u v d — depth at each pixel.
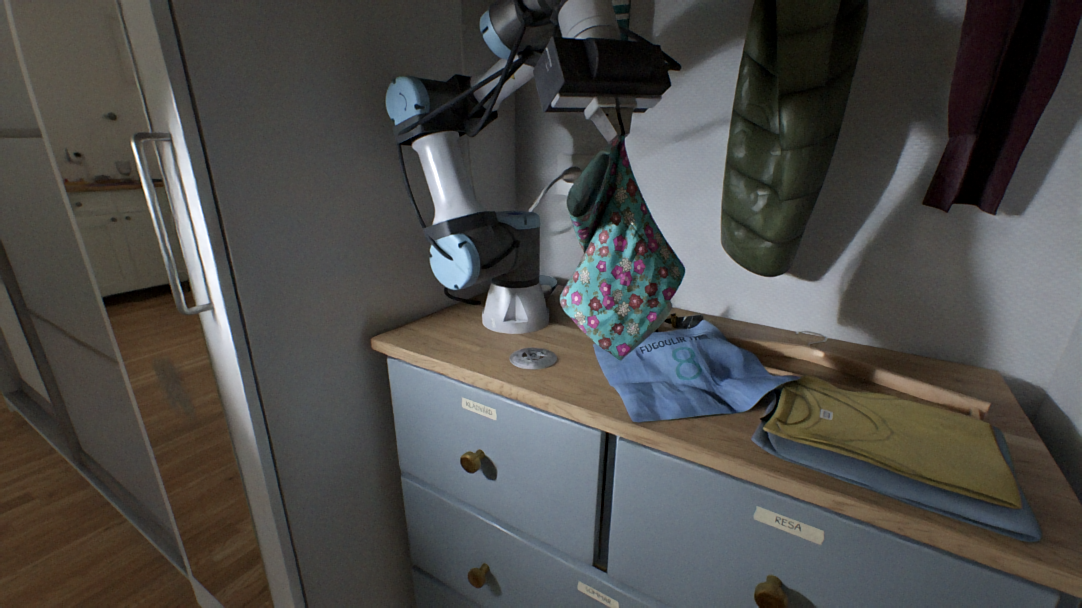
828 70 0.660
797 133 0.660
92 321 1.138
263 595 0.880
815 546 0.510
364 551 0.935
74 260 1.073
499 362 0.745
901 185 0.756
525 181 1.126
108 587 1.315
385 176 0.807
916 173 0.742
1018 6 0.570
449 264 0.723
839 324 0.860
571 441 0.653
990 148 0.675
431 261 0.742
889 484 0.470
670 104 0.904
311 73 0.666
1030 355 0.734
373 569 0.966
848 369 0.725
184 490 0.957
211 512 0.904
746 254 0.807
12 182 1.156
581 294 0.553
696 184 0.922
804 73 0.635
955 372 0.737
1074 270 0.682
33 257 1.253
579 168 1.009
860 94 0.750
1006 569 0.420
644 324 0.545
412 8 0.787
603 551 0.709
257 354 0.678
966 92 0.614
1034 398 0.746
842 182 0.796
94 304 1.090
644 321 0.545
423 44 0.820
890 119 0.740
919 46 0.699
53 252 1.142
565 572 0.738
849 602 0.509
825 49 0.622
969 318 0.759
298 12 0.636
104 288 0.856
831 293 0.852
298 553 0.804
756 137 0.755
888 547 0.471
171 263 0.596
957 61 0.619
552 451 0.678
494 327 0.861
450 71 0.884
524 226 0.811
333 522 0.855
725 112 0.858
